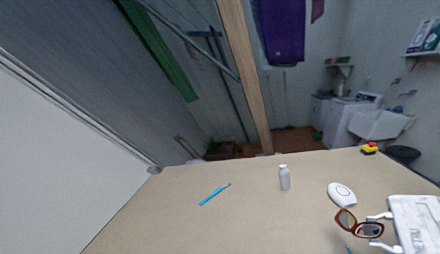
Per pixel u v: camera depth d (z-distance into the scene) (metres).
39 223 0.319
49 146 0.365
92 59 1.009
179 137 1.681
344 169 0.662
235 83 1.984
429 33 1.137
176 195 0.535
